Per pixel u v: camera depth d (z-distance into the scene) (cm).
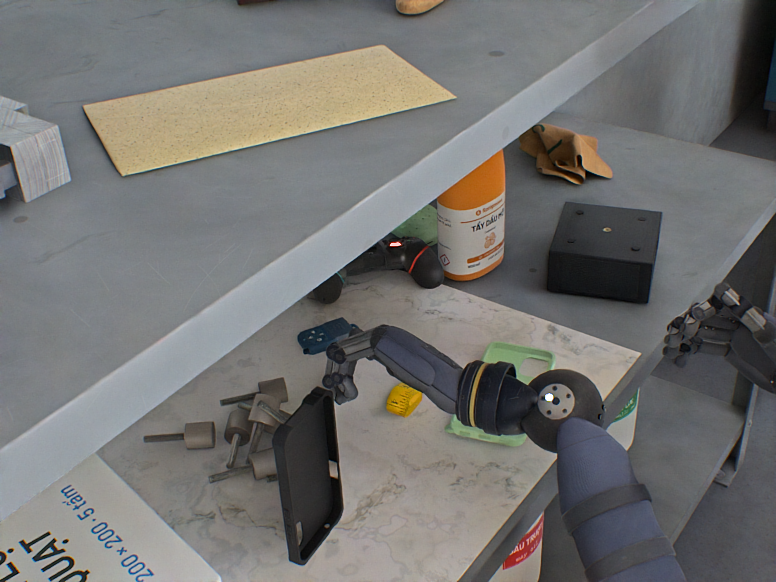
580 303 119.6
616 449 83.4
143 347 44.5
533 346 112.6
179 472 98.1
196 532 91.5
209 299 47.5
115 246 52.0
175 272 49.6
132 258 50.9
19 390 42.4
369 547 89.2
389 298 121.8
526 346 110.2
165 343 45.2
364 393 107.0
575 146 142.5
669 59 236.2
